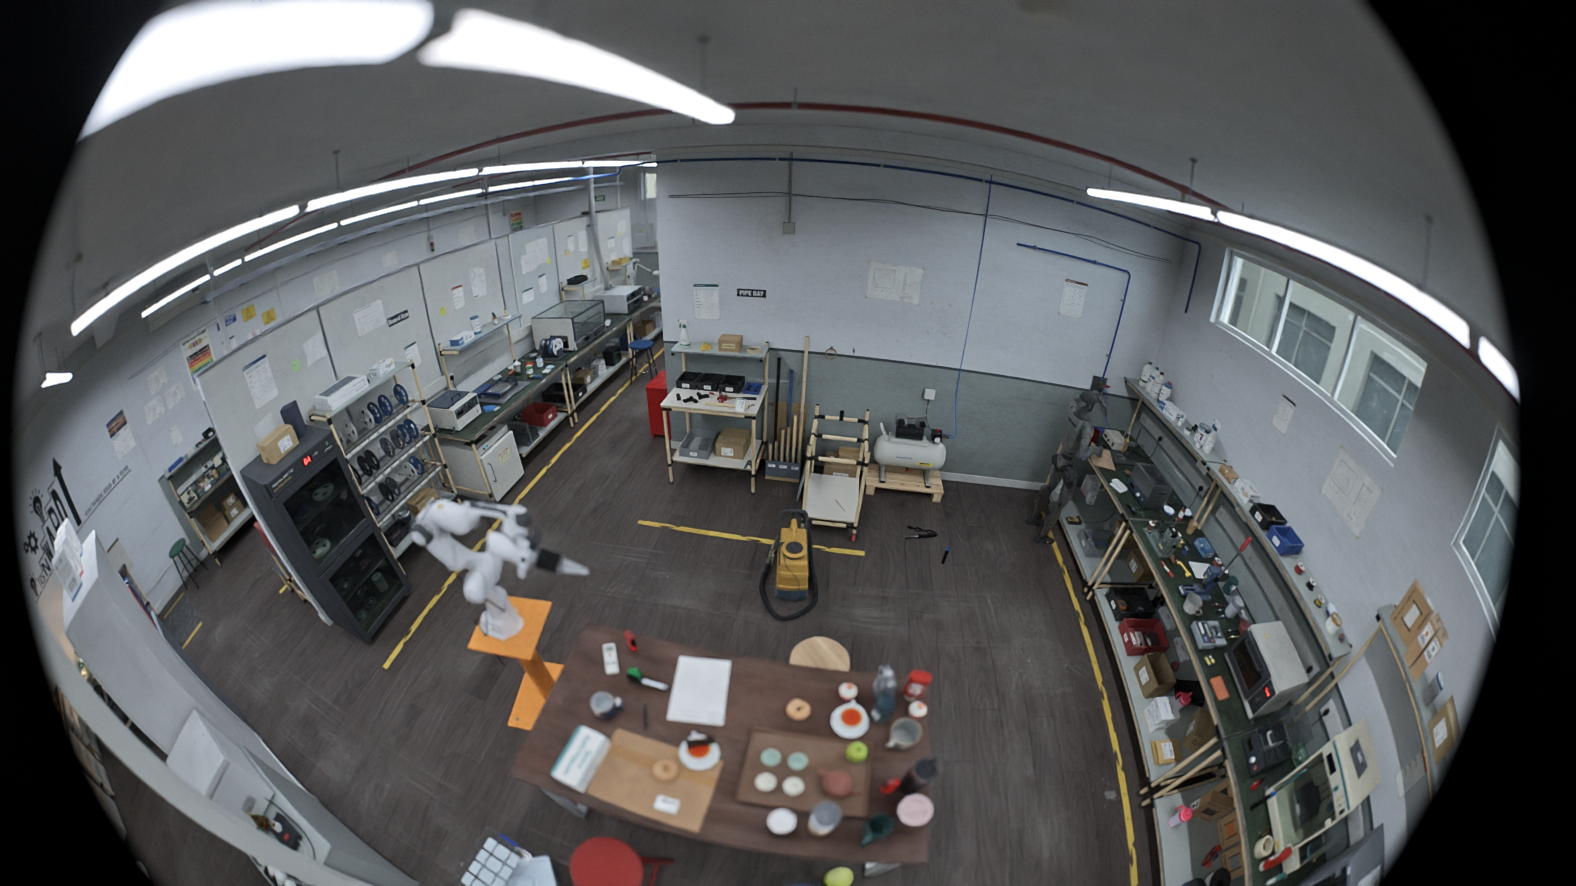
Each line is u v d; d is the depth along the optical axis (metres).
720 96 1.807
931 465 3.777
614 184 5.890
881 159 2.889
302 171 1.156
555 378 5.473
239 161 0.586
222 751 0.624
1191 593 1.817
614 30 0.802
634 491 3.965
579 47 0.460
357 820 1.285
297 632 2.195
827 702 1.661
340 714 1.808
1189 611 1.774
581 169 7.615
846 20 0.773
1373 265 0.329
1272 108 0.345
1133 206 2.541
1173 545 2.100
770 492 4.005
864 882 1.486
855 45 0.962
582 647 1.827
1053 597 2.944
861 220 3.164
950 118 1.541
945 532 3.586
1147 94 0.686
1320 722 0.806
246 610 2.160
